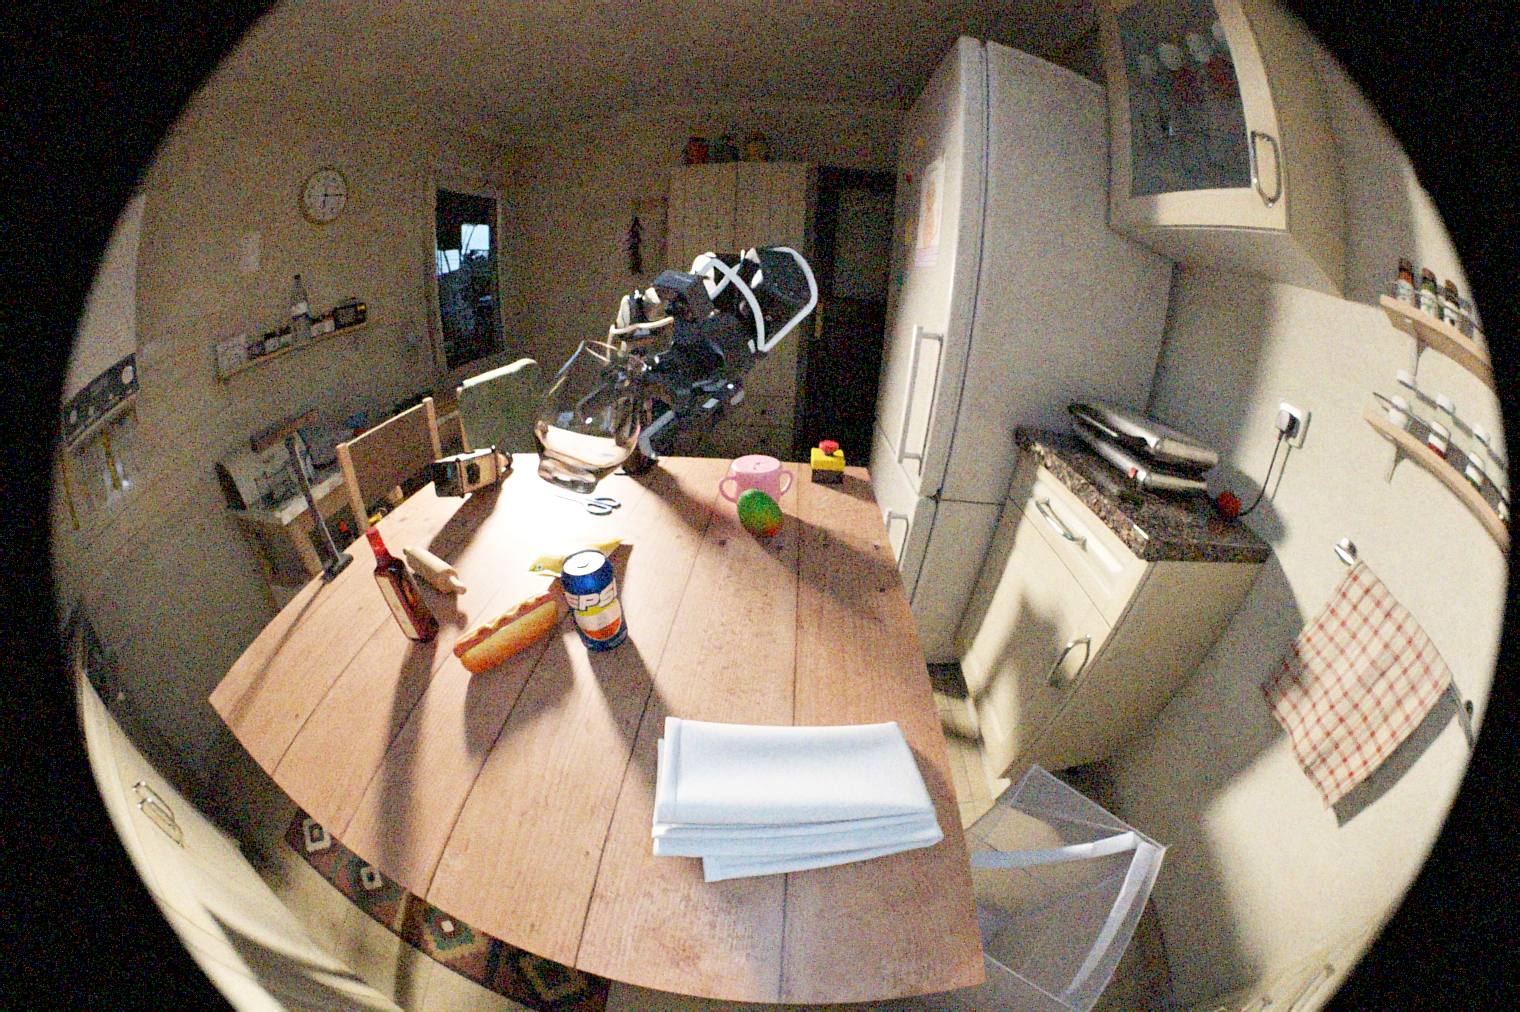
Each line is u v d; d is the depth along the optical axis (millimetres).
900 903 240
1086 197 587
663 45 1107
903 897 244
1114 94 389
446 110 1101
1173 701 686
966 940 201
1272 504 459
